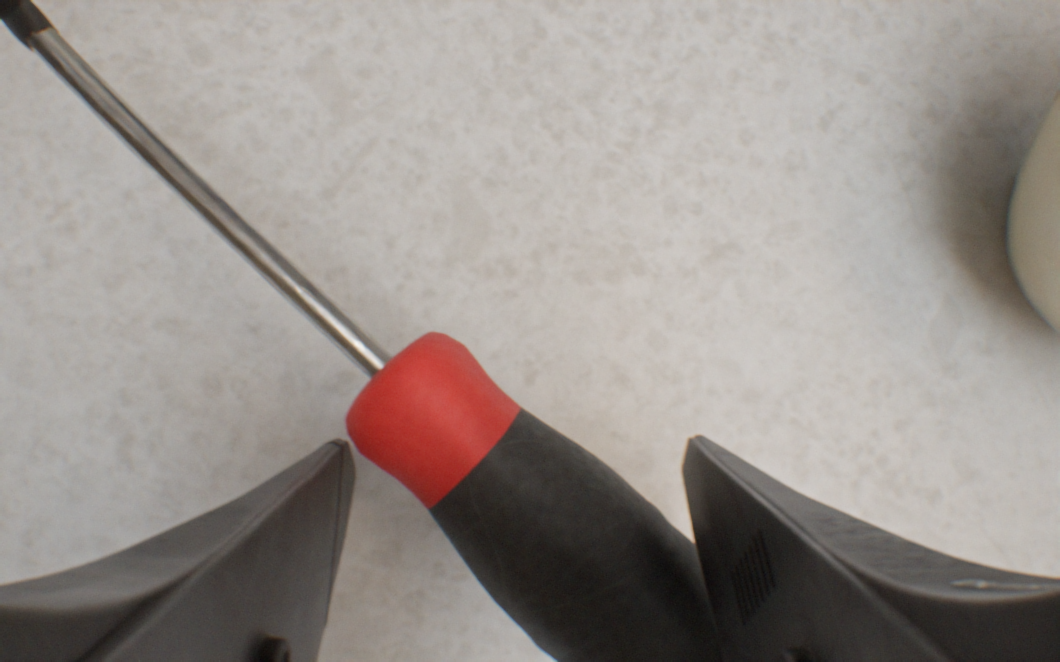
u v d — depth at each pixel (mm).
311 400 212
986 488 227
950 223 237
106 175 215
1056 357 235
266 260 144
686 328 225
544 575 132
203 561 85
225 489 207
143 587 73
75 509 202
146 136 144
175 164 144
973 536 225
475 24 231
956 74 245
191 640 79
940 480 226
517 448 136
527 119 229
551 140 229
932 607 65
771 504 104
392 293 218
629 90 233
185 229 215
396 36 228
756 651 109
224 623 88
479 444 135
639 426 220
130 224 214
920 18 246
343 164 222
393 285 218
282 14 226
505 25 232
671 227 229
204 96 220
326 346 214
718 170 232
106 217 213
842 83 240
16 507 200
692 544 147
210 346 211
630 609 131
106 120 144
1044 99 247
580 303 223
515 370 218
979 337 233
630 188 229
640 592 131
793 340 227
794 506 101
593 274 224
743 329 226
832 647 84
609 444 218
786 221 232
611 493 139
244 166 219
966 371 231
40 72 217
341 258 218
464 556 139
